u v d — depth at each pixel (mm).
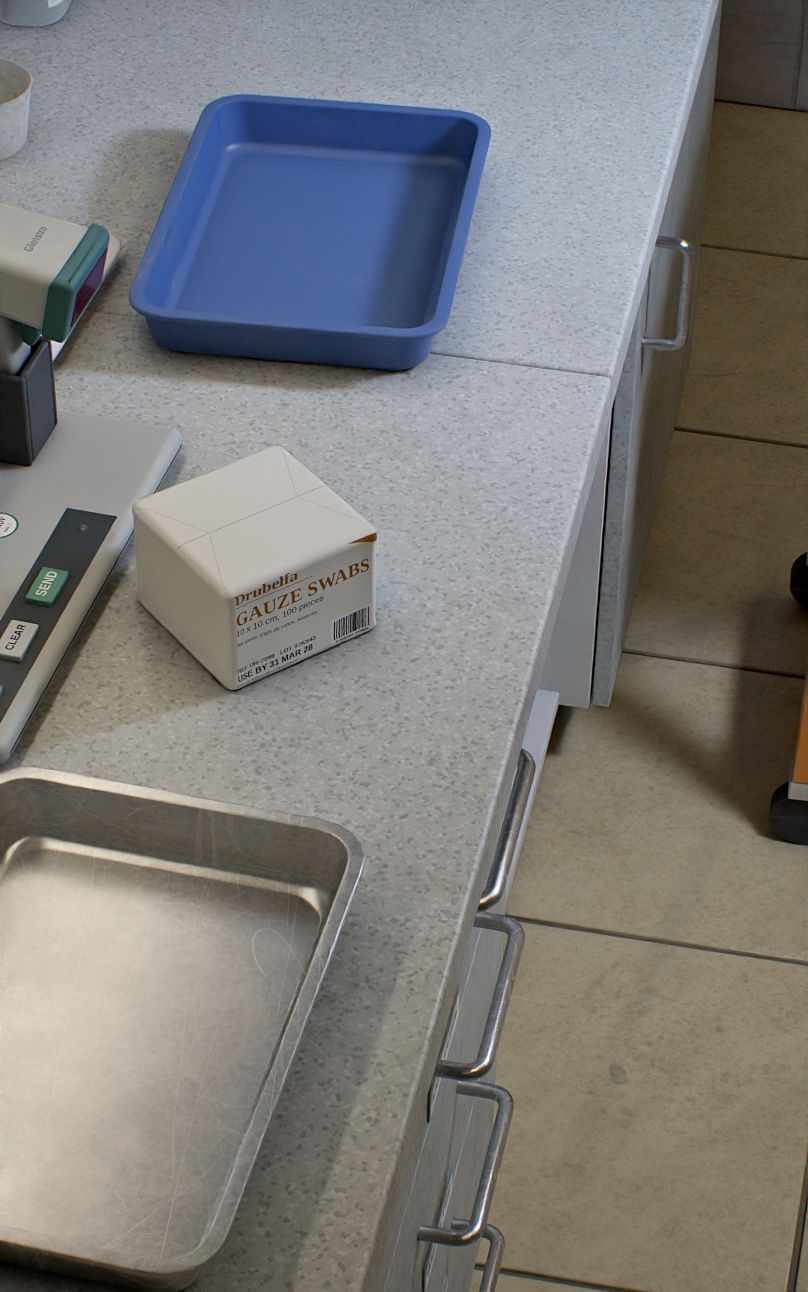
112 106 2059
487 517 1679
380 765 1510
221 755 1514
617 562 2620
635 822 2766
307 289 1864
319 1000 1378
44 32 2150
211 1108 1321
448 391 1780
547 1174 2423
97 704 1544
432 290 1865
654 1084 2504
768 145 3796
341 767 1508
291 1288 1242
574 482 1708
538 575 1637
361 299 1856
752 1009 2575
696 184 2899
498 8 2189
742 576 3067
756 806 2786
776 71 3840
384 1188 1288
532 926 2654
